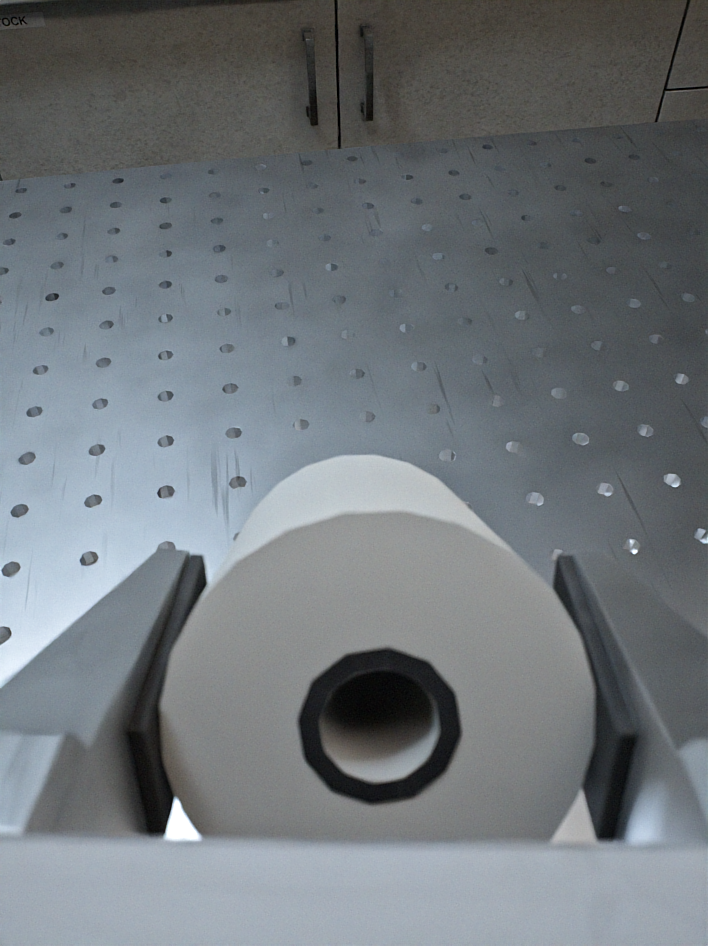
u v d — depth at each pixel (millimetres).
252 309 702
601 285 719
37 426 611
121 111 1012
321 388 634
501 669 81
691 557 524
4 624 497
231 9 942
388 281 726
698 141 896
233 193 831
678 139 899
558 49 1034
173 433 604
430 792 82
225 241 773
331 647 80
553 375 641
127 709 77
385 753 88
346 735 90
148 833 83
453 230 780
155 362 657
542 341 669
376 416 613
